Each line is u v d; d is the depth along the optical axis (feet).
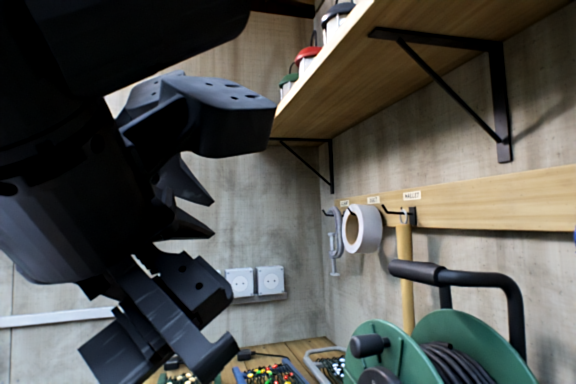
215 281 0.518
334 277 3.890
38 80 0.325
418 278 1.455
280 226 4.115
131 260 0.500
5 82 0.305
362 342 1.375
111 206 0.447
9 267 3.357
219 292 0.507
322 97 2.532
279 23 4.340
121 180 0.454
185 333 0.435
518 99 1.718
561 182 1.453
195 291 0.497
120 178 0.452
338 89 2.383
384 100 2.647
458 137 2.099
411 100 2.534
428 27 1.627
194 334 0.434
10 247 0.421
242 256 3.965
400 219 2.413
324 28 2.633
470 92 2.008
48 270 0.452
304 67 3.084
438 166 2.268
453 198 2.043
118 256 0.488
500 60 1.795
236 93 0.620
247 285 3.789
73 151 0.396
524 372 1.288
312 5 4.692
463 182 1.968
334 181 3.868
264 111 0.593
